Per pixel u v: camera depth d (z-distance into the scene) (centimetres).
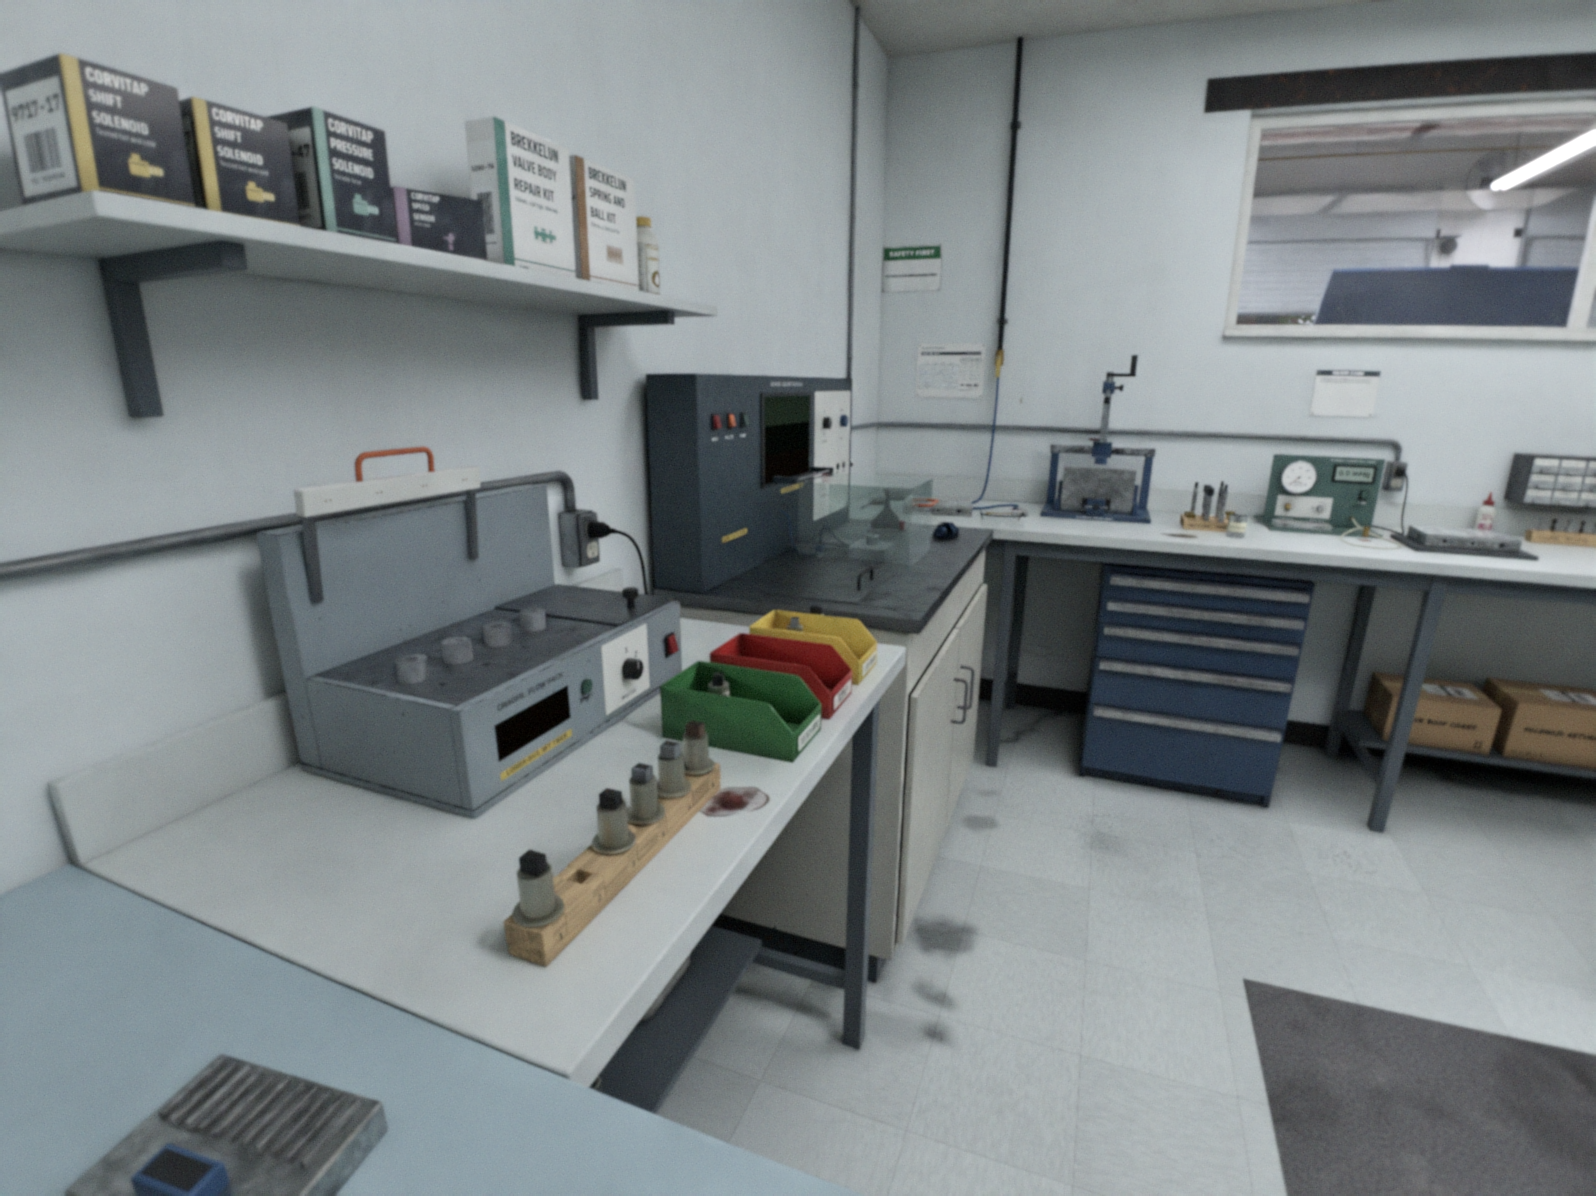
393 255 76.9
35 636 69.7
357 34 92.5
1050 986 178.4
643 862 74.7
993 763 282.4
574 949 64.0
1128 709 261.5
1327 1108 145.1
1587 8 214.4
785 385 195.9
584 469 146.1
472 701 81.7
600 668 102.1
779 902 180.4
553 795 88.2
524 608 114.0
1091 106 270.5
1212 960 186.0
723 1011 171.0
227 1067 48.0
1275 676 241.4
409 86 100.5
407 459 108.0
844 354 280.2
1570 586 204.9
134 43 70.9
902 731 156.8
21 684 69.0
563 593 122.3
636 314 134.0
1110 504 276.2
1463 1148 135.6
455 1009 57.4
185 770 82.0
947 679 190.1
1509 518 254.3
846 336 280.1
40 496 68.9
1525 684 258.1
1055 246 287.0
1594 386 237.9
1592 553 227.1
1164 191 269.3
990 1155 137.9
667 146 159.2
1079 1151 138.4
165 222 57.4
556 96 126.8
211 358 81.9
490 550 113.6
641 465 164.2
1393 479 261.6
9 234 58.0
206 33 76.7
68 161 56.6
